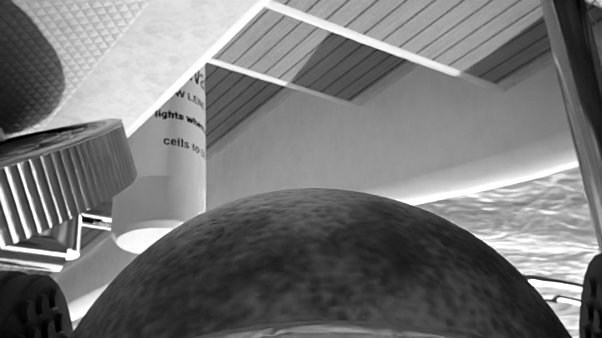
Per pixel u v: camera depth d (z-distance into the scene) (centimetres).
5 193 22.3
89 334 8.8
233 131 333.9
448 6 178.1
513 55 198.6
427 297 7.9
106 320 8.6
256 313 7.6
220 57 236.0
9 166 22.5
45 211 23.4
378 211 9.2
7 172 22.5
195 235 9.2
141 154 52.0
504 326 8.1
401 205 9.8
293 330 7.5
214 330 7.6
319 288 7.8
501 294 8.5
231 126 328.5
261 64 240.8
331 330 7.5
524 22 185.8
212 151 350.0
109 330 8.4
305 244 8.3
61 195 24.1
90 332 8.8
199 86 56.4
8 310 9.8
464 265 8.6
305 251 8.2
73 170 24.8
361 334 7.6
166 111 53.5
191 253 8.8
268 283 7.9
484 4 178.3
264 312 7.6
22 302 10.2
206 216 9.8
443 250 8.7
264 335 7.6
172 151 52.3
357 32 185.0
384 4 175.9
